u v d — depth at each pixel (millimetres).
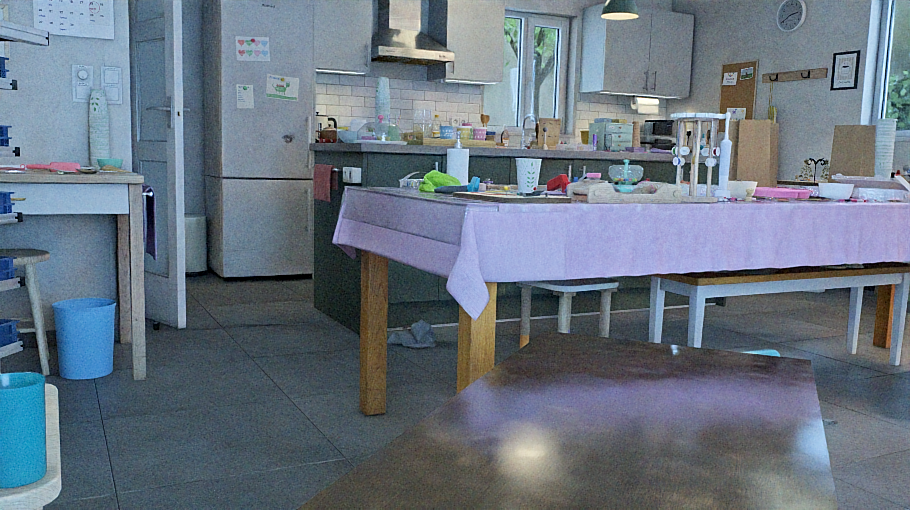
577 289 2618
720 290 2980
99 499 1951
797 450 1180
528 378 1524
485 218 1878
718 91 6866
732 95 6716
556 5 6780
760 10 6436
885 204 2541
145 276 3980
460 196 2113
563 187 2515
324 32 5560
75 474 2095
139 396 2766
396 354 3451
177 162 3694
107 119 3336
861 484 2181
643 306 4638
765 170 3103
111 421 2506
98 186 2815
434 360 3369
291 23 5124
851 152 3179
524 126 6694
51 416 1183
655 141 5027
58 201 2764
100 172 3070
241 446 2327
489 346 1973
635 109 7293
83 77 3327
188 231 5332
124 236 3444
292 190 5264
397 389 2937
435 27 6155
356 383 2999
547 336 1890
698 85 7075
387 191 2363
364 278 2598
